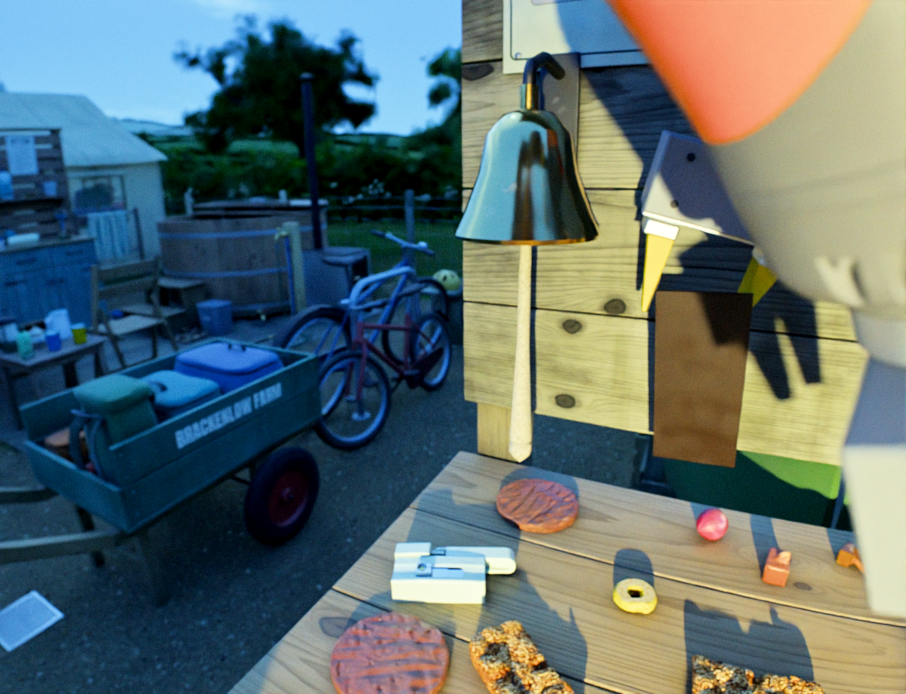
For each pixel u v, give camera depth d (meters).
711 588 0.445
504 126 0.408
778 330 0.477
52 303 3.989
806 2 0.087
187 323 4.495
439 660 0.373
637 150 0.489
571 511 0.547
